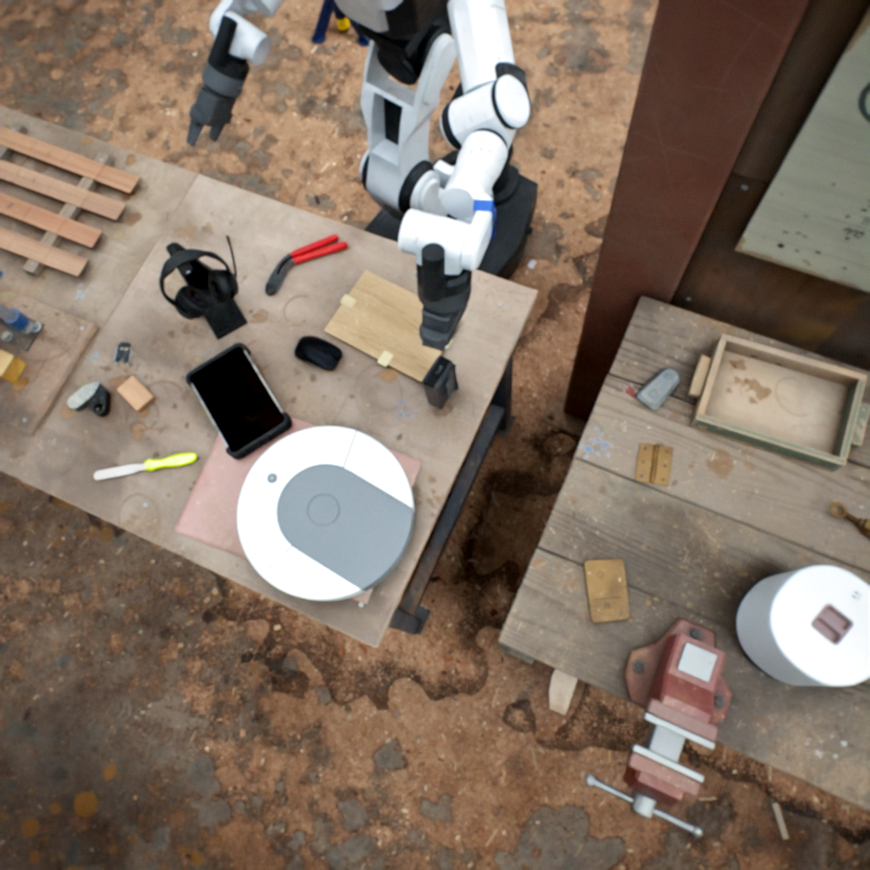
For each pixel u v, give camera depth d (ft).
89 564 7.464
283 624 7.091
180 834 6.612
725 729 3.916
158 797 6.724
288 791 6.637
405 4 4.329
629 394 4.539
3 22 9.902
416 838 6.425
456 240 3.438
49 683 7.134
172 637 7.159
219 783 6.712
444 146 8.623
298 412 4.920
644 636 4.097
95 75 9.461
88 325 5.209
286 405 4.944
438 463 4.720
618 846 6.262
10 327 5.076
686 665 3.745
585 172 8.335
